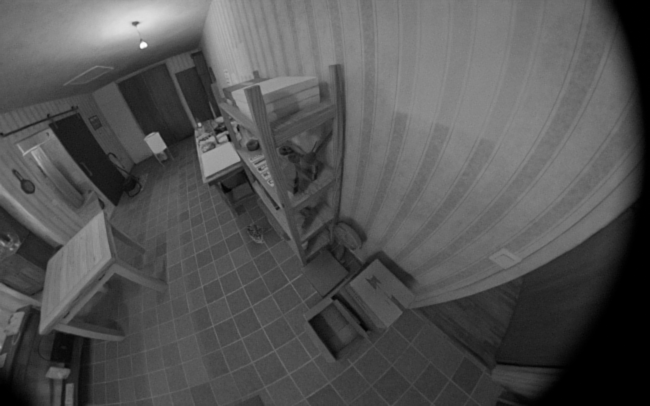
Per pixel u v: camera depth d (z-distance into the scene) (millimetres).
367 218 814
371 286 570
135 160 3884
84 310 693
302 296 994
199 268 1308
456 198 340
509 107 161
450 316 494
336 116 610
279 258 1321
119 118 3254
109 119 3095
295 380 471
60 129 1447
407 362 386
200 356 614
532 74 98
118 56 1638
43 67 616
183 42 2608
